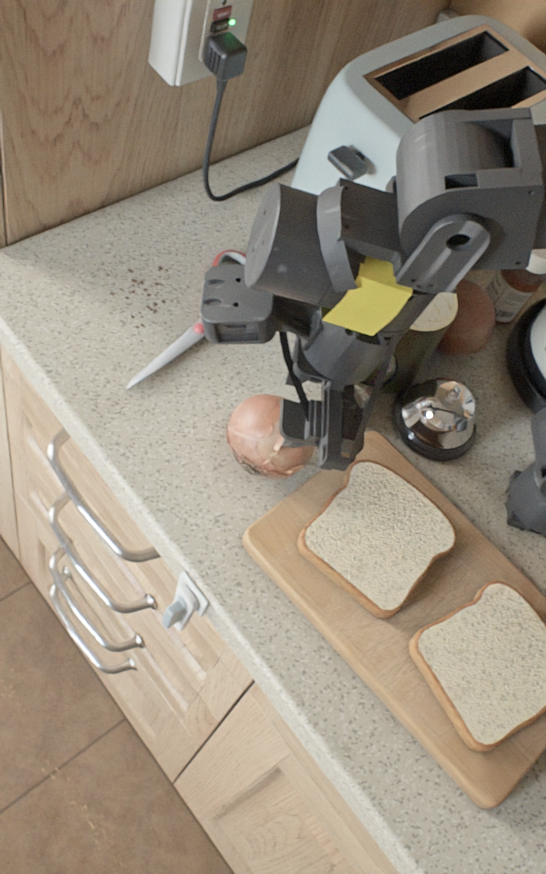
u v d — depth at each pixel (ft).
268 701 2.577
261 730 2.771
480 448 2.627
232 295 1.769
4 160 2.361
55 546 3.886
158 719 4.048
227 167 3.016
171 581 2.767
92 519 2.624
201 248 2.796
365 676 2.140
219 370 2.564
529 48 2.691
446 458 2.557
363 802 2.028
